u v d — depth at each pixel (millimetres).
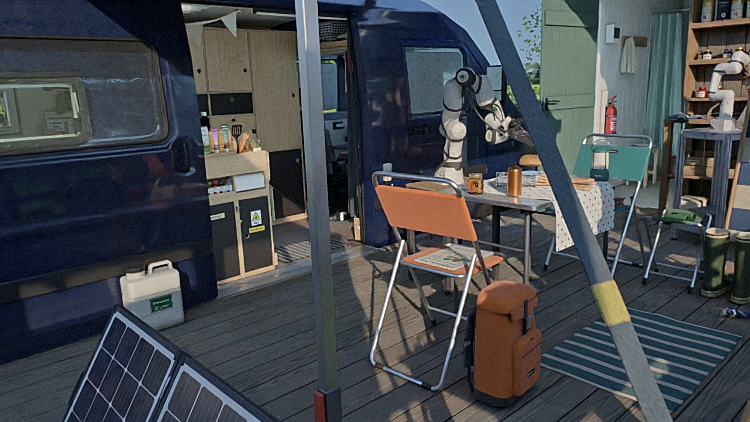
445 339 2814
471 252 2665
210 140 3531
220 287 3677
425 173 4767
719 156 4364
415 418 2152
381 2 4381
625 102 6483
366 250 4386
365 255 4263
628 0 6200
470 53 5051
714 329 2802
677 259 3904
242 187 3754
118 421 1657
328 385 972
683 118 4569
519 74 557
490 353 2150
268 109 5126
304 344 2813
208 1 3458
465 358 2253
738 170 3300
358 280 3716
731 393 2244
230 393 1363
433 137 4775
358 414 2193
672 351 2597
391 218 2577
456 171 3462
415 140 4630
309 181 901
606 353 2601
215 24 5137
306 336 2903
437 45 4755
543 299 3278
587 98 5560
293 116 5319
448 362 2319
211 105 4747
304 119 882
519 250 2689
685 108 4944
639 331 2811
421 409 2211
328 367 967
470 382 2262
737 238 3059
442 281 3640
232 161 3671
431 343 2772
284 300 3410
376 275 3802
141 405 1608
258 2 3627
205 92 4696
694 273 3293
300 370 2552
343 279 3745
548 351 2636
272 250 3976
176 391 1520
